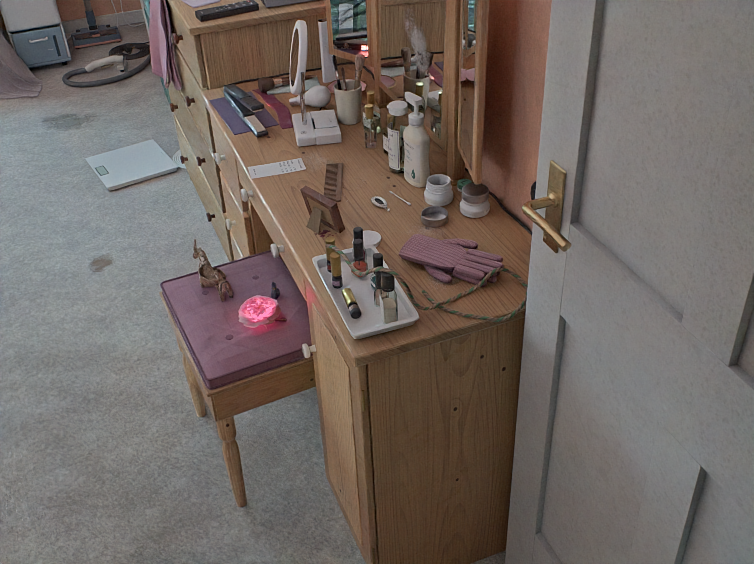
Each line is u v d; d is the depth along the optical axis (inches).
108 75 172.97
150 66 176.00
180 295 83.03
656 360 47.34
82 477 88.90
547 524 68.62
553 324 57.72
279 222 72.63
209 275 81.64
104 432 93.90
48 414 96.43
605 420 55.51
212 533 82.70
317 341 70.34
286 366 76.68
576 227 51.99
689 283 43.79
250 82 96.16
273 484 87.25
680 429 46.86
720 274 40.56
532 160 67.50
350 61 100.15
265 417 94.85
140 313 110.53
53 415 96.28
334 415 71.43
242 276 85.02
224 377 74.47
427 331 60.52
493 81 70.32
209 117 98.27
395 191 76.07
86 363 103.12
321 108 90.17
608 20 44.63
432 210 72.73
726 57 37.44
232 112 89.85
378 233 70.19
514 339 64.42
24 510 85.76
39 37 171.18
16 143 150.21
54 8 169.57
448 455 69.04
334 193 75.88
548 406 61.66
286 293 82.56
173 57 108.24
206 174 111.27
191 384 91.98
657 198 44.50
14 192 136.55
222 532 82.75
